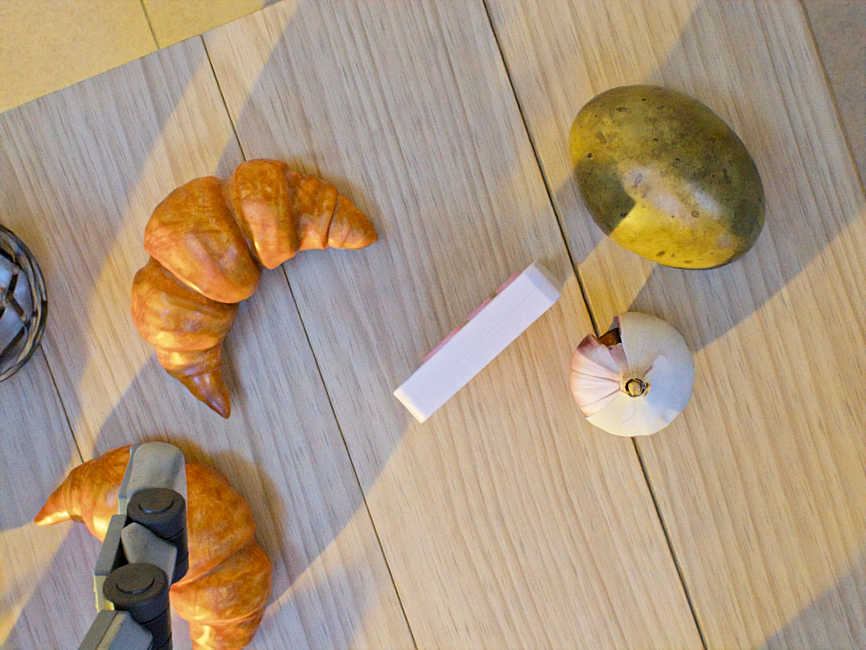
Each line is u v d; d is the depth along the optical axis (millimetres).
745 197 470
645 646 554
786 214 524
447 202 547
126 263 575
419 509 564
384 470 565
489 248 547
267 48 554
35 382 589
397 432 562
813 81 517
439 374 480
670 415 502
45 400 589
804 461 534
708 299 533
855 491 531
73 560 596
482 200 545
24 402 591
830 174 520
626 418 496
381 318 558
